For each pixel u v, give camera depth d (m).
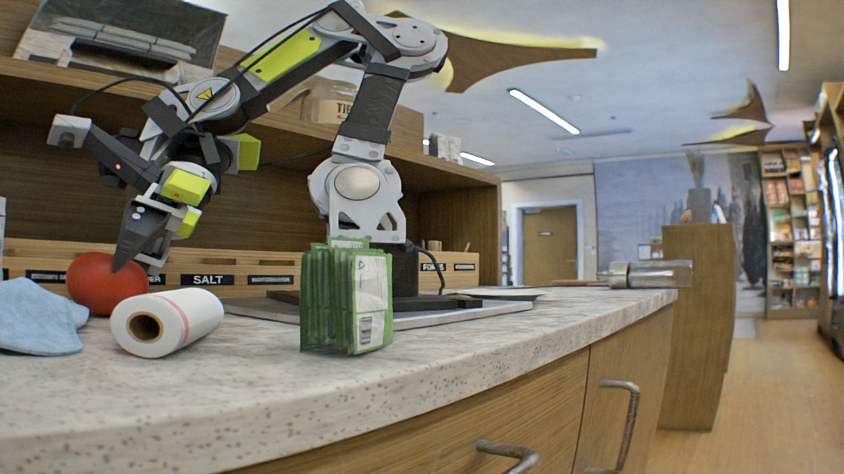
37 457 0.075
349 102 0.747
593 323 0.377
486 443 0.240
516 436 0.279
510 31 2.946
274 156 0.747
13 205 0.470
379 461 0.180
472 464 0.237
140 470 0.097
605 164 6.686
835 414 1.401
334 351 0.229
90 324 0.253
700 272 1.775
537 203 7.283
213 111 0.393
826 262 3.410
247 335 0.267
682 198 5.968
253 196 0.785
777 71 2.938
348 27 0.424
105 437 0.093
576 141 5.898
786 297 4.922
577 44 3.070
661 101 4.122
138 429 0.101
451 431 0.222
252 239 0.779
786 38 2.303
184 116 0.387
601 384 0.417
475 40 2.979
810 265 4.646
